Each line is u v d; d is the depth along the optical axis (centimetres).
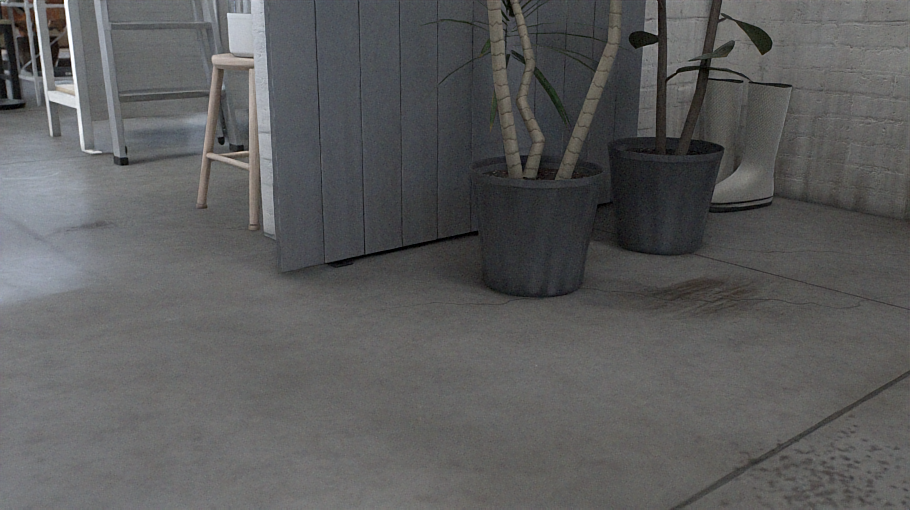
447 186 226.0
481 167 199.0
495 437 128.1
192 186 294.2
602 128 260.5
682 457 123.0
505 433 129.3
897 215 257.0
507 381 146.7
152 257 214.6
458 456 122.7
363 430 129.9
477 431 129.8
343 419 133.2
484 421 132.9
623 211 221.3
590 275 203.0
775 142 263.9
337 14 194.4
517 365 153.1
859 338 166.6
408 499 112.2
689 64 291.1
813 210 266.6
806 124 273.1
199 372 149.5
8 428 130.1
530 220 181.0
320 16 191.7
